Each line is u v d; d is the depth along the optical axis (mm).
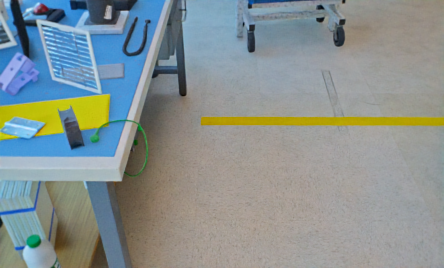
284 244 1542
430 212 1654
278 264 1475
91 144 790
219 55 2722
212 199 1721
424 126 2098
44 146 787
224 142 2013
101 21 1182
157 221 1633
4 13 1135
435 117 2157
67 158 762
